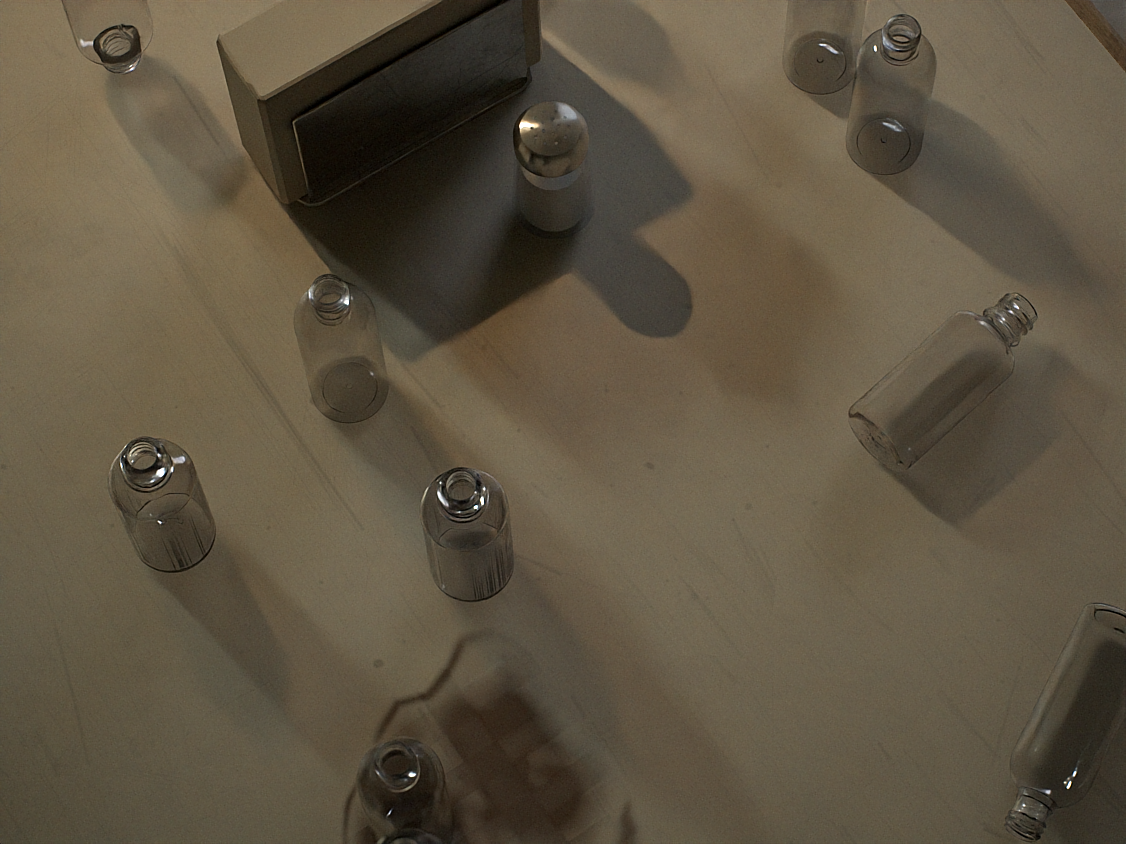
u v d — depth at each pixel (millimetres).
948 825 1467
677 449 1547
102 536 1536
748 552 1524
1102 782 1474
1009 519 1528
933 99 1623
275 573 1526
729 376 1562
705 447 1547
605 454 1547
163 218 1606
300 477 1546
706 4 1649
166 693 1502
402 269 1591
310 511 1538
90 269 1595
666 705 1494
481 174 1612
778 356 1566
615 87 1630
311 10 1513
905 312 1574
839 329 1571
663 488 1539
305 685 1502
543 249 1593
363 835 1471
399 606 1517
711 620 1511
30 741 1494
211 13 1654
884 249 1589
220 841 1472
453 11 1528
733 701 1494
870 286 1581
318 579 1524
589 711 1494
